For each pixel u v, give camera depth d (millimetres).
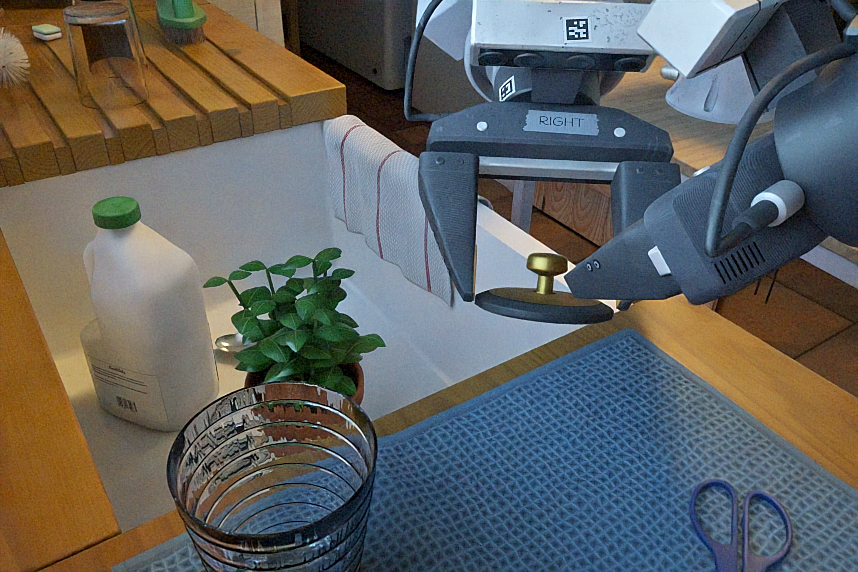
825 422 450
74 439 422
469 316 788
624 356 491
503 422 437
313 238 1014
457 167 390
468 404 449
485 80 471
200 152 864
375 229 876
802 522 384
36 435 424
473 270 372
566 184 2306
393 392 848
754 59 244
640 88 1134
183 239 903
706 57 223
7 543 365
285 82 926
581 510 385
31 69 936
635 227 255
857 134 215
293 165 942
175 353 736
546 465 410
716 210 207
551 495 393
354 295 1006
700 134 989
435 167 390
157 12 1127
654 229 236
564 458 415
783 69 216
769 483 405
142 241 701
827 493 400
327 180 981
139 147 814
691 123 1020
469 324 792
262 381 740
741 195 231
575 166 401
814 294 2102
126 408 779
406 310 908
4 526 373
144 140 814
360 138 879
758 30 237
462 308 795
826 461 424
